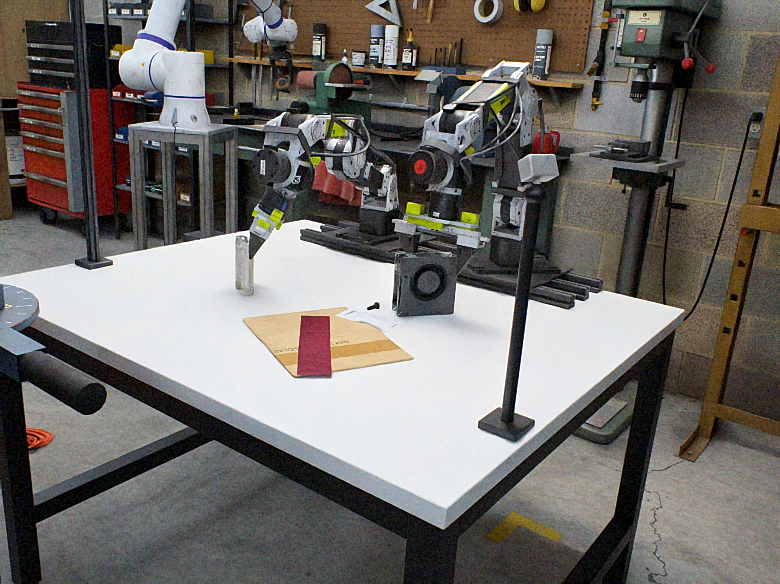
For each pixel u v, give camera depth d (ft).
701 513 7.057
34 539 5.393
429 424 3.287
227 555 6.034
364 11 11.492
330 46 12.067
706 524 6.886
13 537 5.298
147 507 6.595
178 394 3.567
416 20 10.934
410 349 4.136
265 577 5.809
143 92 14.269
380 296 5.037
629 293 8.962
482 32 10.300
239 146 11.111
